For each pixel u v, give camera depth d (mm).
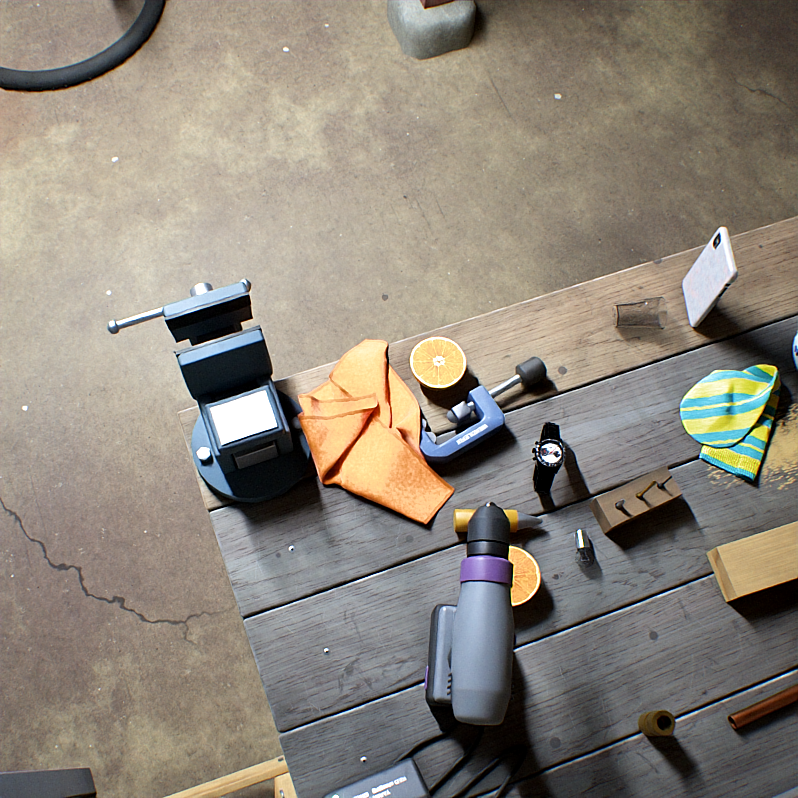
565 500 1093
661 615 1048
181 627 1933
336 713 1038
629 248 2238
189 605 1949
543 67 2426
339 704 1016
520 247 2238
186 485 2037
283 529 1082
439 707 1015
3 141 2347
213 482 1080
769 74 2426
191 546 1991
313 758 997
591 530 1081
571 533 1080
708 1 2513
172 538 1997
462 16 2340
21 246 2241
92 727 1865
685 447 1116
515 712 1013
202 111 2375
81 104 2385
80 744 1854
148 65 2427
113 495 2029
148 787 1826
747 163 2326
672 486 1064
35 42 2458
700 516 1087
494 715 798
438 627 979
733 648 1035
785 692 1005
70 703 1881
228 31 2466
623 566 1067
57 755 1846
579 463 1109
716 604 1052
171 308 1022
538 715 1011
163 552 1987
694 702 1015
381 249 2235
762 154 2336
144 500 2025
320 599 1055
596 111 2377
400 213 2270
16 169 2317
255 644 1038
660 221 2265
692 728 1006
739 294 1186
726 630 1042
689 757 995
